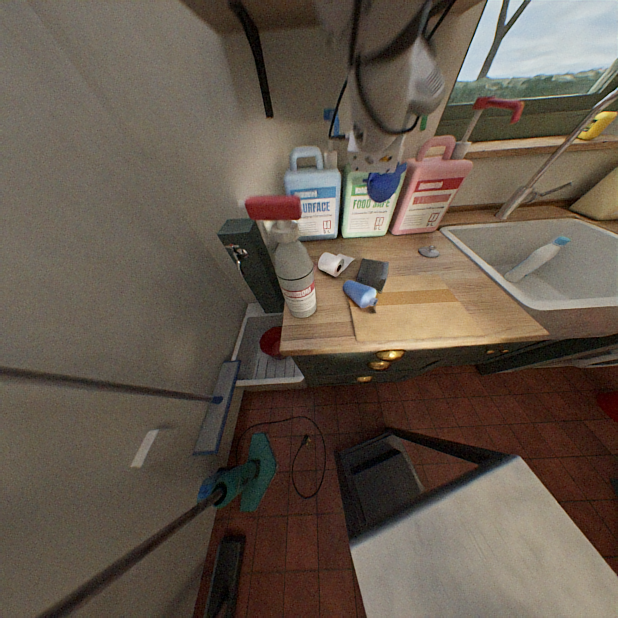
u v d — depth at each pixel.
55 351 0.338
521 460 0.294
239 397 1.047
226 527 0.740
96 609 0.372
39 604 0.301
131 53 0.384
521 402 0.985
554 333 0.525
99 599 0.377
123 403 0.446
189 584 0.608
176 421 0.599
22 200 0.312
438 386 1.062
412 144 0.540
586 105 0.595
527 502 0.264
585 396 0.988
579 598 0.212
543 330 0.348
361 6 0.090
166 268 0.600
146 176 0.549
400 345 0.353
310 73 0.418
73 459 0.353
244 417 1.006
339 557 0.676
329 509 0.758
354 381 0.956
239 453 0.900
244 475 0.683
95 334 0.400
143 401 0.495
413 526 0.254
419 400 1.018
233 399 0.978
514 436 0.889
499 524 0.252
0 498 0.272
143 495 0.479
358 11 0.091
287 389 1.083
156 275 0.561
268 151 0.537
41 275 0.327
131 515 0.447
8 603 0.273
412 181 0.479
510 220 0.648
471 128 0.430
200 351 0.739
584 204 0.641
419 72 0.194
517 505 0.262
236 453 0.895
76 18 0.348
